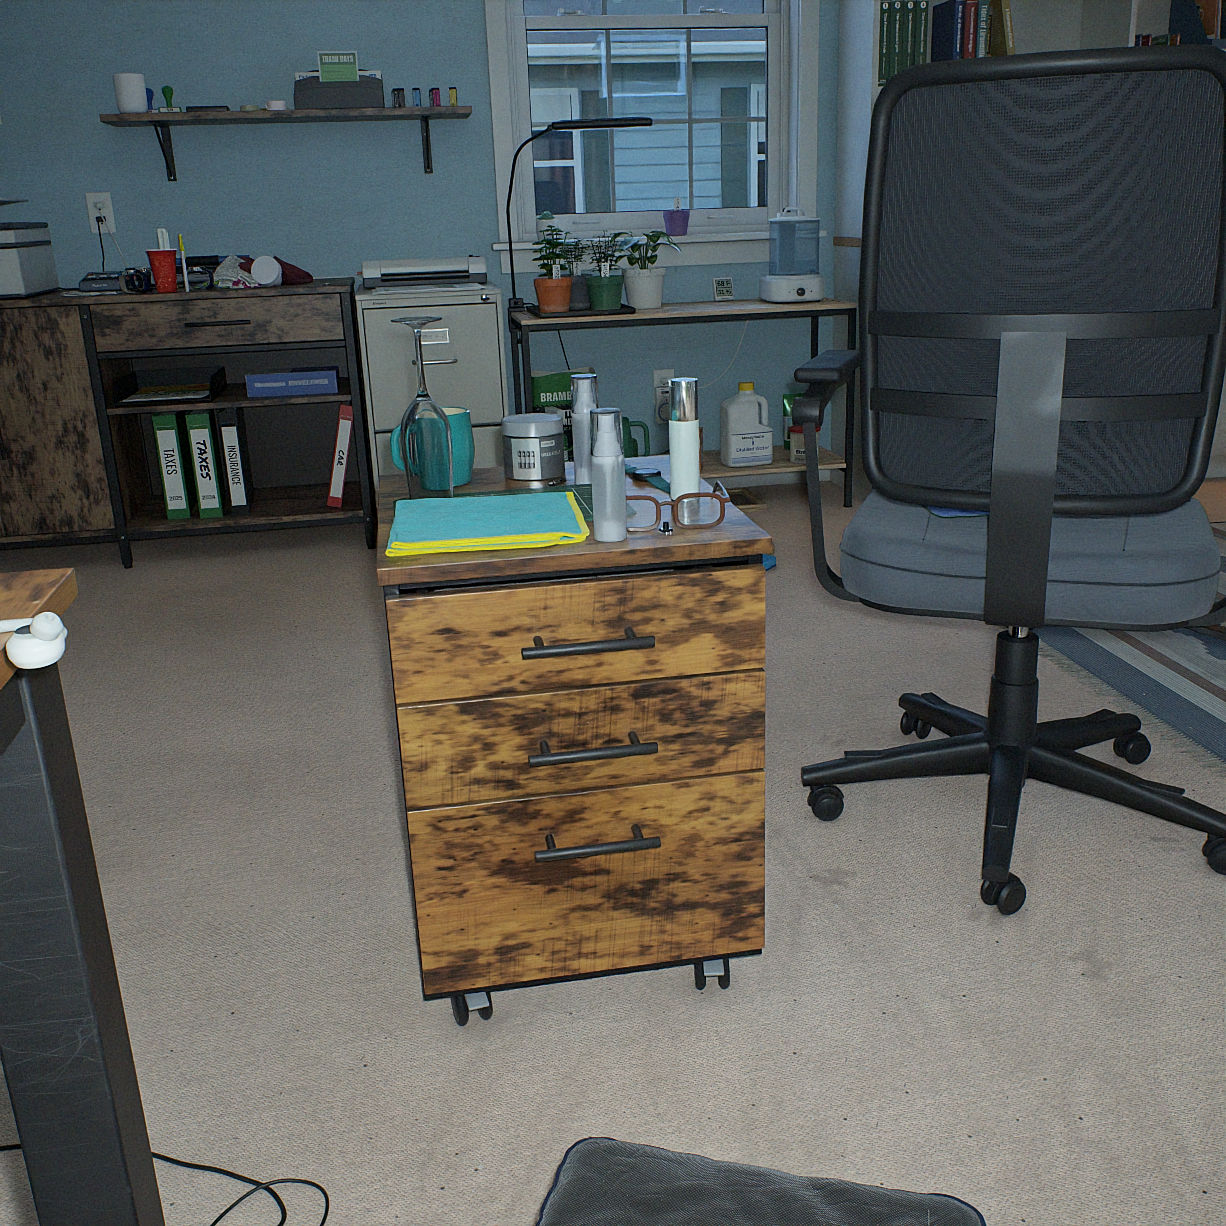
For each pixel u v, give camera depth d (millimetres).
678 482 1362
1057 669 2470
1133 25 3628
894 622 2778
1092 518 1764
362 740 2255
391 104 3613
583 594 1265
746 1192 862
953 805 1935
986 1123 1271
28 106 3448
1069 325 1419
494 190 3737
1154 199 1368
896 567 1630
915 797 1966
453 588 1474
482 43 3607
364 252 3725
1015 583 1514
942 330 1481
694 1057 1385
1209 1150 1225
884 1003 1466
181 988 1544
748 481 4155
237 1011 1495
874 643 2651
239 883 1783
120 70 3461
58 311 3204
